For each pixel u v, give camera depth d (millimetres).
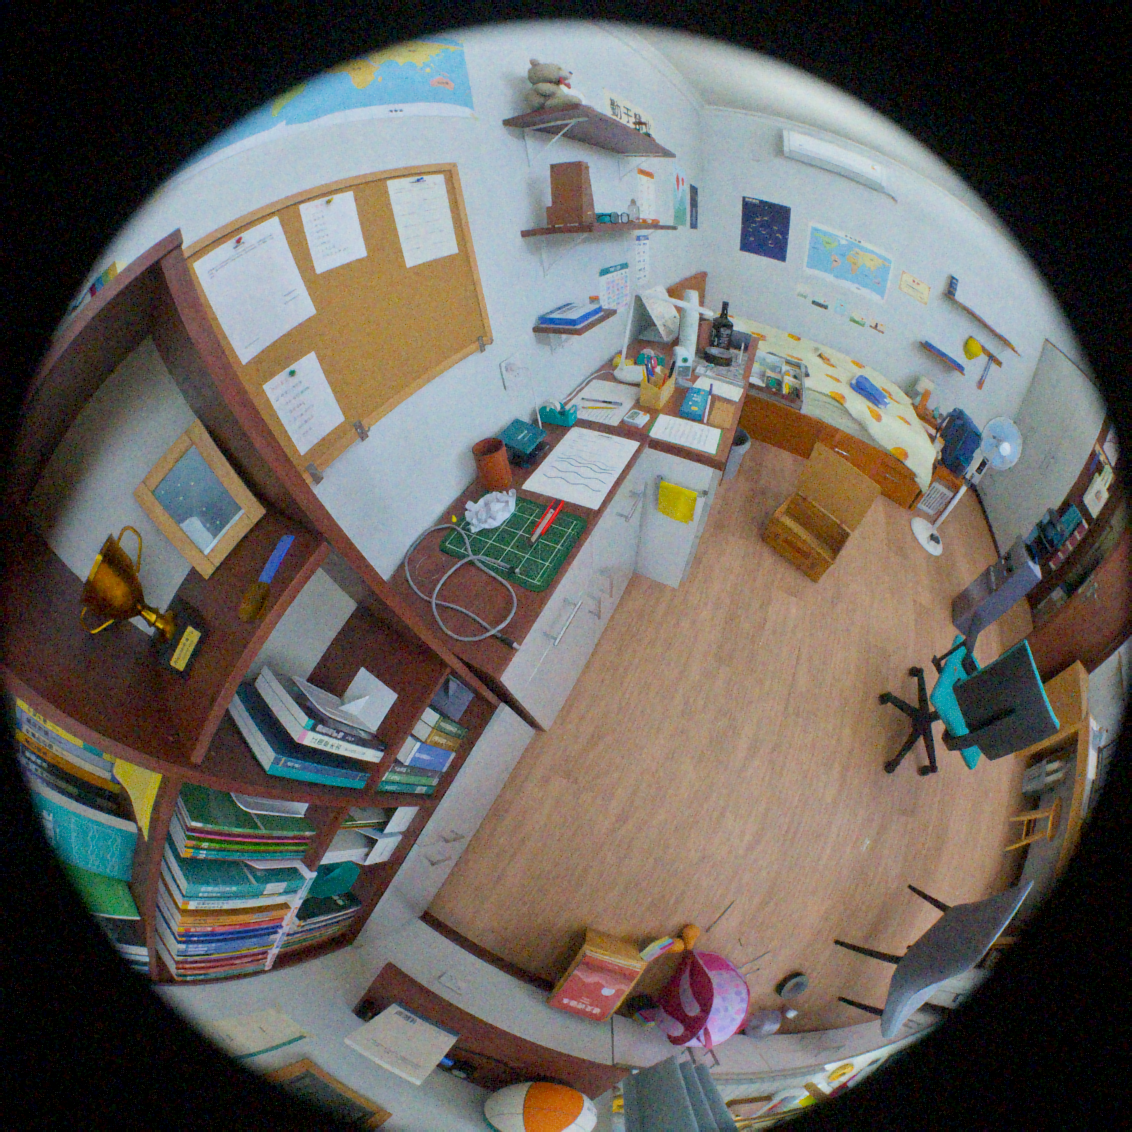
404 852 673
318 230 247
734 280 1996
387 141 181
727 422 1027
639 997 669
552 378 1066
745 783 1116
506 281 673
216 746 255
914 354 1464
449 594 739
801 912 772
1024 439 857
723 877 935
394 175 255
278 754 321
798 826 981
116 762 128
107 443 132
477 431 874
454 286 552
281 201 150
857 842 869
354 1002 301
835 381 1659
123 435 154
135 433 173
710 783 1139
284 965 266
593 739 1281
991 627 1162
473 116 222
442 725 703
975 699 560
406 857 669
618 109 387
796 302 1854
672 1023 435
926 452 1332
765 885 881
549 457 942
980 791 716
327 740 400
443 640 683
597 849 1059
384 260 387
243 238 153
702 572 1614
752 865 938
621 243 983
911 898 593
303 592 560
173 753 171
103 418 109
